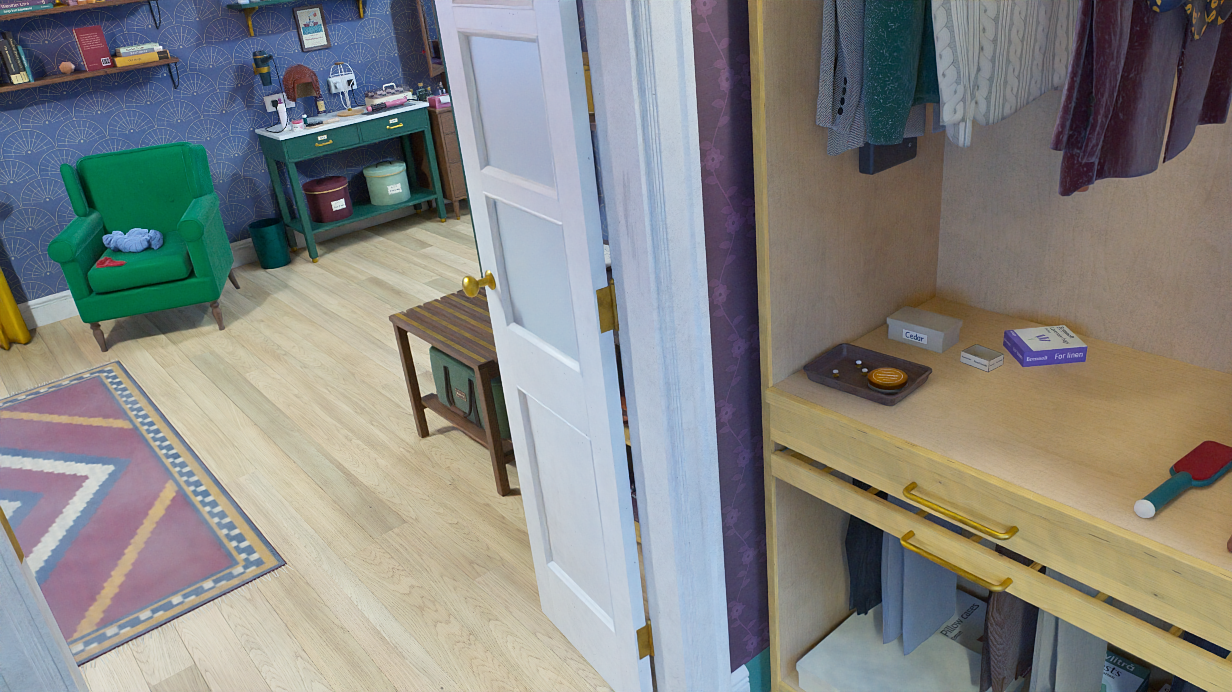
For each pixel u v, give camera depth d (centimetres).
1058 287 186.5
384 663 248.9
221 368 438.4
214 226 494.8
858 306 192.0
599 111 156.1
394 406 384.3
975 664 204.6
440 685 239.5
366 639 258.2
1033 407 163.5
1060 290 186.4
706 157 160.0
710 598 195.9
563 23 149.5
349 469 342.2
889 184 186.5
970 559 155.0
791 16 154.7
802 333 182.3
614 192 160.9
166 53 502.7
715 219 165.9
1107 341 182.5
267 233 556.2
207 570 294.2
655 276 160.6
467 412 329.4
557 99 158.3
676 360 167.2
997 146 186.0
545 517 235.7
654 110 147.3
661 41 143.5
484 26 172.6
